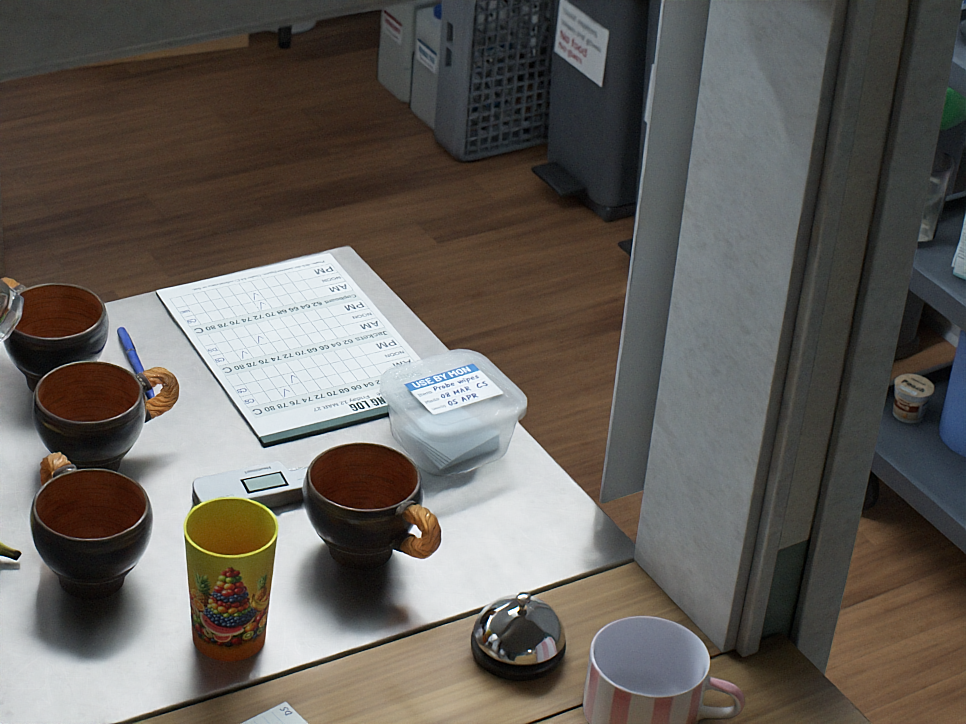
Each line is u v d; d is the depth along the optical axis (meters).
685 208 1.765
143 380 2.039
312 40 4.913
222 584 1.771
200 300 2.314
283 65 4.799
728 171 1.698
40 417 1.998
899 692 3.033
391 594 1.901
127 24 1.263
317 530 1.907
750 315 1.706
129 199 4.266
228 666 1.814
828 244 1.628
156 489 2.030
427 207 4.259
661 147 1.841
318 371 2.200
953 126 3.551
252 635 1.812
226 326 2.270
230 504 1.825
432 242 4.141
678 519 1.861
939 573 3.272
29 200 4.255
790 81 1.602
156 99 4.644
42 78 4.722
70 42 1.251
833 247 1.632
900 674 3.067
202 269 4.041
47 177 4.337
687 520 1.848
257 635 1.817
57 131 4.509
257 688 1.791
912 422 3.366
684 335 1.801
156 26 1.272
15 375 2.192
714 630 1.838
